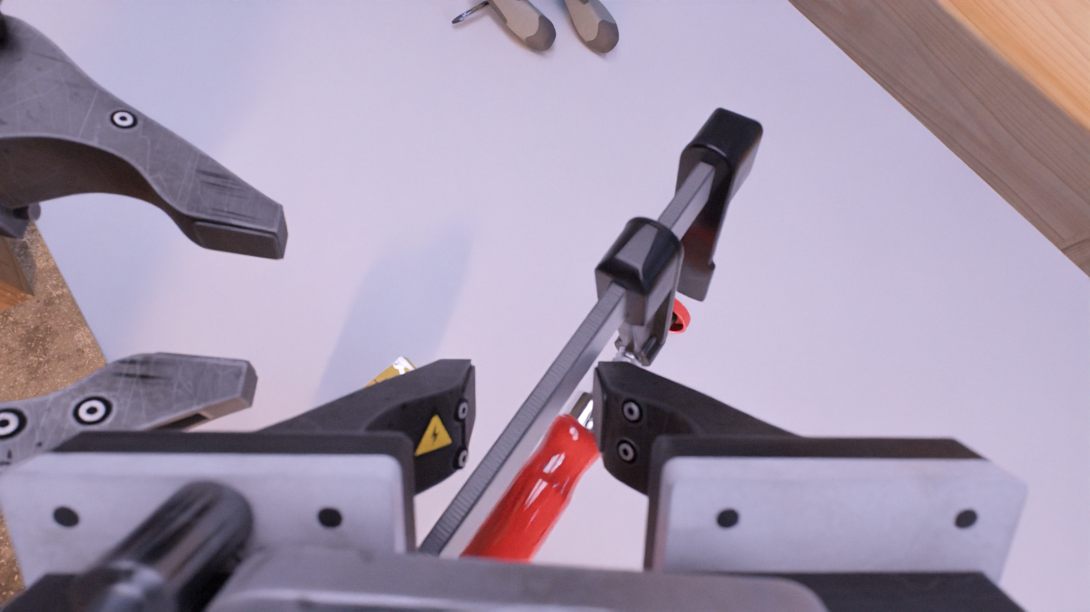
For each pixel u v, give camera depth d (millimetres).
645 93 488
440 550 101
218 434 63
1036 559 373
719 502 58
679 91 496
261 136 403
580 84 479
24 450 97
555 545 324
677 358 387
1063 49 624
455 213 404
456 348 363
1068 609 362
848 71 549
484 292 382
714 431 89
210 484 54
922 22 736
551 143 447
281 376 336
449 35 476
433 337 363
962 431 403
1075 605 364
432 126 433
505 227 407
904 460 61
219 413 124
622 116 472
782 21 564
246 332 343
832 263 446
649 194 443
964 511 59
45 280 1093
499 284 387
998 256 481
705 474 57
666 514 59
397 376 115
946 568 61
